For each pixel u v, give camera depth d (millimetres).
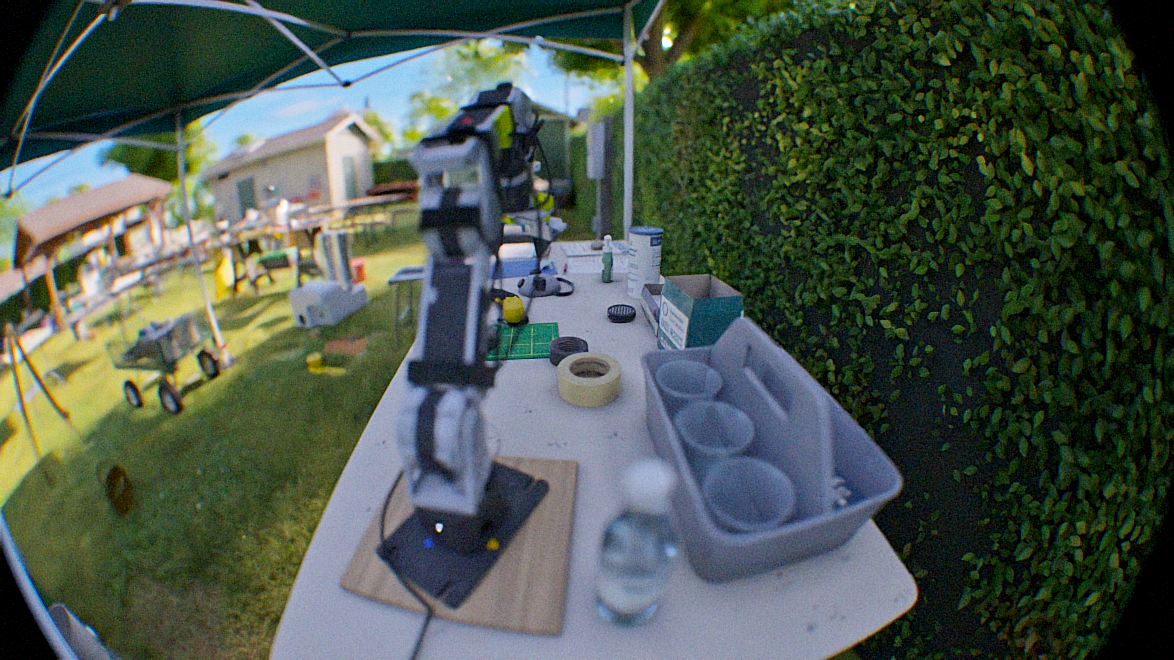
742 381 484
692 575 353
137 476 913
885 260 707
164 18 573
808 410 331
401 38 1497
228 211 9009
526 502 438
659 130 2160
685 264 1960
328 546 360
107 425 1142
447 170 341
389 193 12696
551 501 452
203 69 1120
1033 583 175
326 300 2603
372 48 1492
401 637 272
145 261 3607
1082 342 192
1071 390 201
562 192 7961
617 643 285
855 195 747
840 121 754
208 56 1045
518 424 614
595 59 5530
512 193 597
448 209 365
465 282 385
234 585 712
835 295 859
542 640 289
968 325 474
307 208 9549
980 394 433
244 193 8916
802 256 1053
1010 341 364
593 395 645
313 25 1064
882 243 685
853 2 553
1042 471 253
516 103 484
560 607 316
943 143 453
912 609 471
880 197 691
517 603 318
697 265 1718
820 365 939
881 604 256
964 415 454
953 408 496
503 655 270
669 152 2062
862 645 585
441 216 364
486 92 482
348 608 289
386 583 321
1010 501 312
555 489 471
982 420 424
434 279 388
